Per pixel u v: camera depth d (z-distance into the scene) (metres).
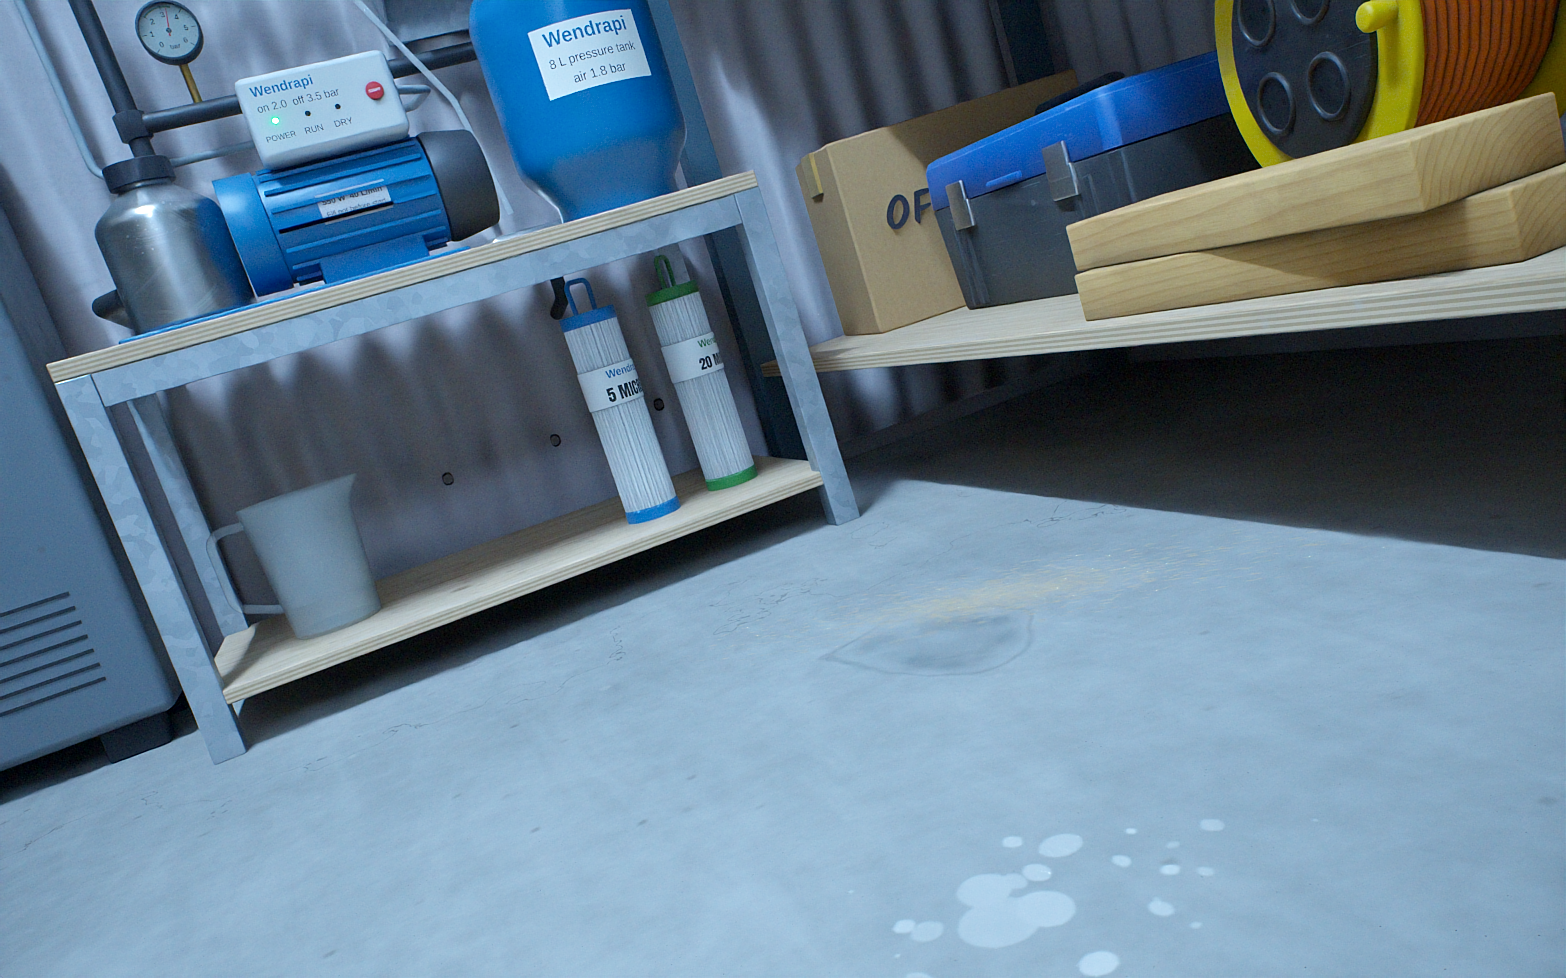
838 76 1.850
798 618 1.103
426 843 0.849
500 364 1.712
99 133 1.558
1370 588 0.783
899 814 0.671
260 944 0.771
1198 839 0.561
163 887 0.931
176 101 1.580
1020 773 0.676
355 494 1.663
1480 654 0.655
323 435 1.648
